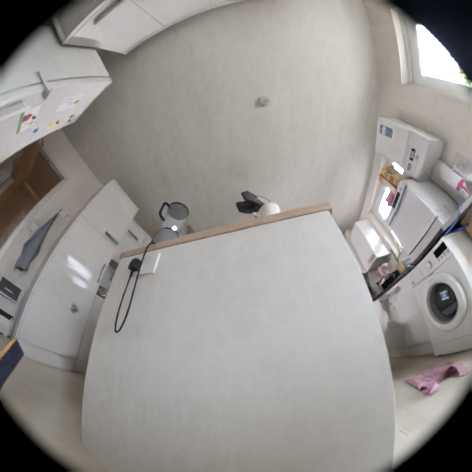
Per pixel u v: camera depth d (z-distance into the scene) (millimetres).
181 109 1366
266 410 178
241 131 1586
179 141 1660
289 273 355
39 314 596
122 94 1108
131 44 556
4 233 1127
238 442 138
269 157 1824
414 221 804
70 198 1458
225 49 872
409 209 843
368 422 85
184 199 2333
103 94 1038
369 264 1985
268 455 105
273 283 354
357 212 2418
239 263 425
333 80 983
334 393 157
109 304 485
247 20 600
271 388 206
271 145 1701
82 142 1431
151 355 315
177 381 257
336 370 185
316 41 675
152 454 115
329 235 378
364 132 1361
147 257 562
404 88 526
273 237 442
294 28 609
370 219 2149
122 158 1743
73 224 1122
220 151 1781
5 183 897
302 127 1488
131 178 1999
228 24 644
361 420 95
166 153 1767
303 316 281
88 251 1257
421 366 385
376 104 1027
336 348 213
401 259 1434
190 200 2350
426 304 580
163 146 1691
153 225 2754
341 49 662
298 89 1153
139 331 374
